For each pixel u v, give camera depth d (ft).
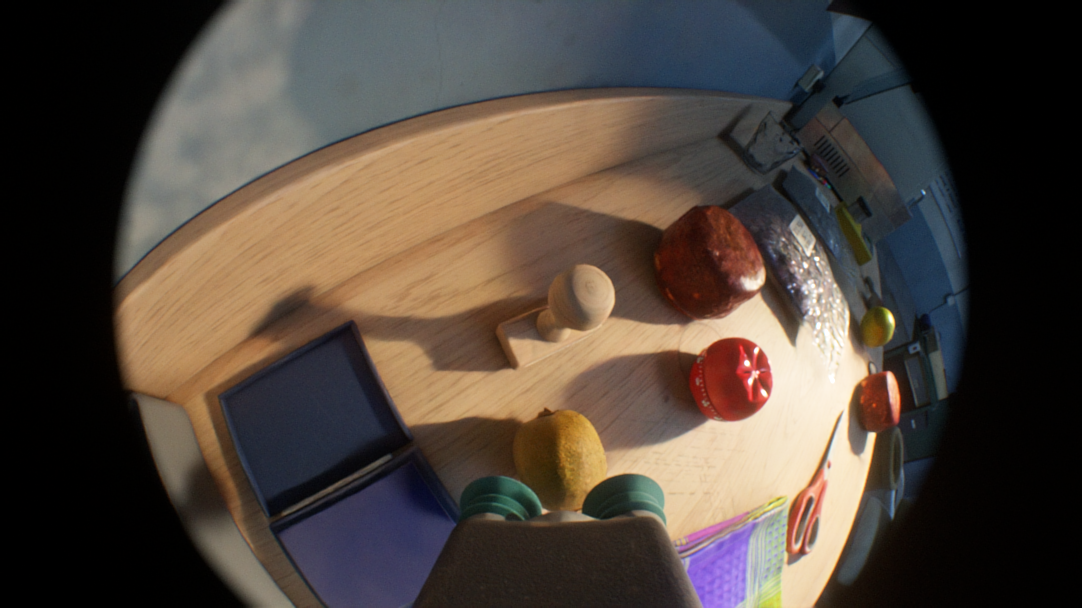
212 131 0.197
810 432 0.746
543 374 0.601
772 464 0.654
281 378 0.436
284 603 0.224
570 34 0.446
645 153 1.010
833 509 0.638
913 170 1.729
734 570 0.454
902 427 4.481
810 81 1.552
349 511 0.358
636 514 0.247
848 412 0.863
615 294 0.733
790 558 0.525
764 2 0.548
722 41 0.691
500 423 0.538
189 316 0.280
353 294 0.554
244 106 0.213
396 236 0.560
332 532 0.330
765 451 0.666
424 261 0.630
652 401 0.641
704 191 1.079
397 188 0.454
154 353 0.236
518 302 0.653
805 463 0.688
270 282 0.395
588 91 0.587
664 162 1.074
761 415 0.712
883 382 0.797
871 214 1.432
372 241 0.520
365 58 0.286
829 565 0.524
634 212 0.884
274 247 0.352
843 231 1.626
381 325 0.548
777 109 1.759
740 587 0.432
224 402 0.363
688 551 0.454
